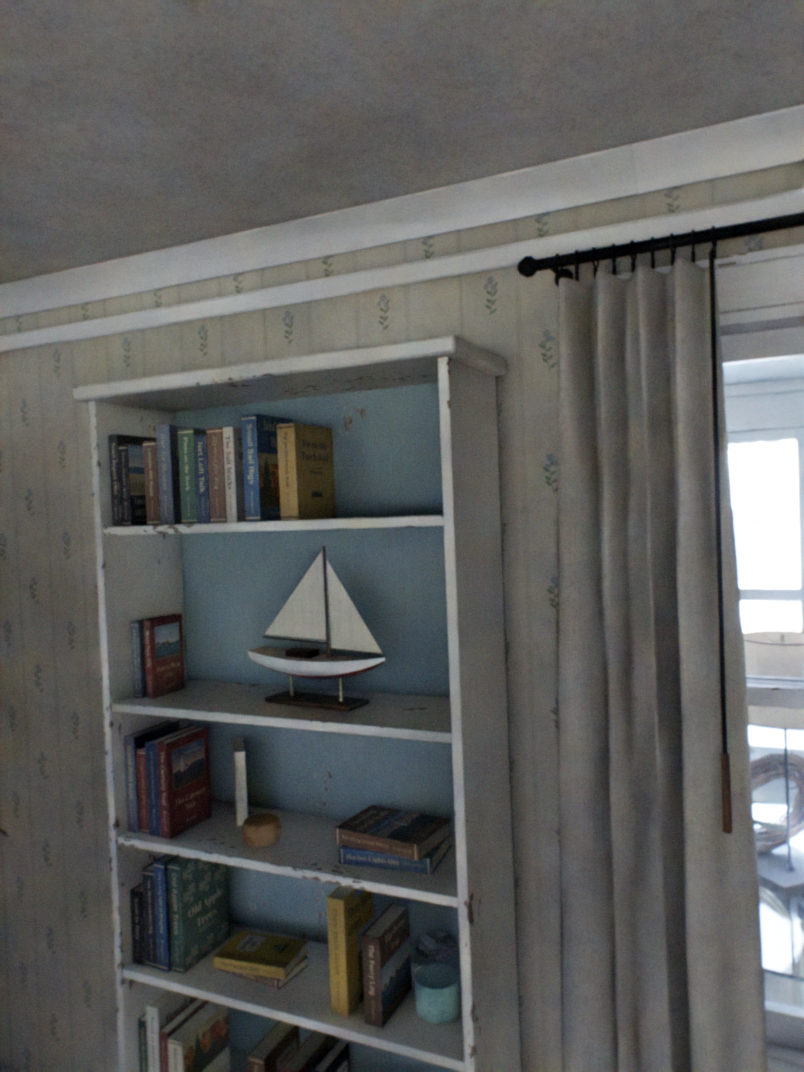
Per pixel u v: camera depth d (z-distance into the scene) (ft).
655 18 3.876
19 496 8.018
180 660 6.734
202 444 5.967
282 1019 5.768
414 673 6.207
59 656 7.876
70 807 7.895
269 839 6.008
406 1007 5.763
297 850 5.964
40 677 7.999
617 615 5.082
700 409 4.901
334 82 4.324
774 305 5.035
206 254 6.791
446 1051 5.287
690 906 4.895
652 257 4.967
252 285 6.739
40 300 7.717
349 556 6.408
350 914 5.731
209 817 6.687
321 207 6.067
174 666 6.665
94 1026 7.871
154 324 7.165
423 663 6.171
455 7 3.725
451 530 5.045
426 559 6.124
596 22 3.886
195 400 6.477
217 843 6.152
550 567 5.757
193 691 6.650
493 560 5.696
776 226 4.663
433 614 6.118
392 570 6.250
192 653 7.125
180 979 6.227
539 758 5.851
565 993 5.465
